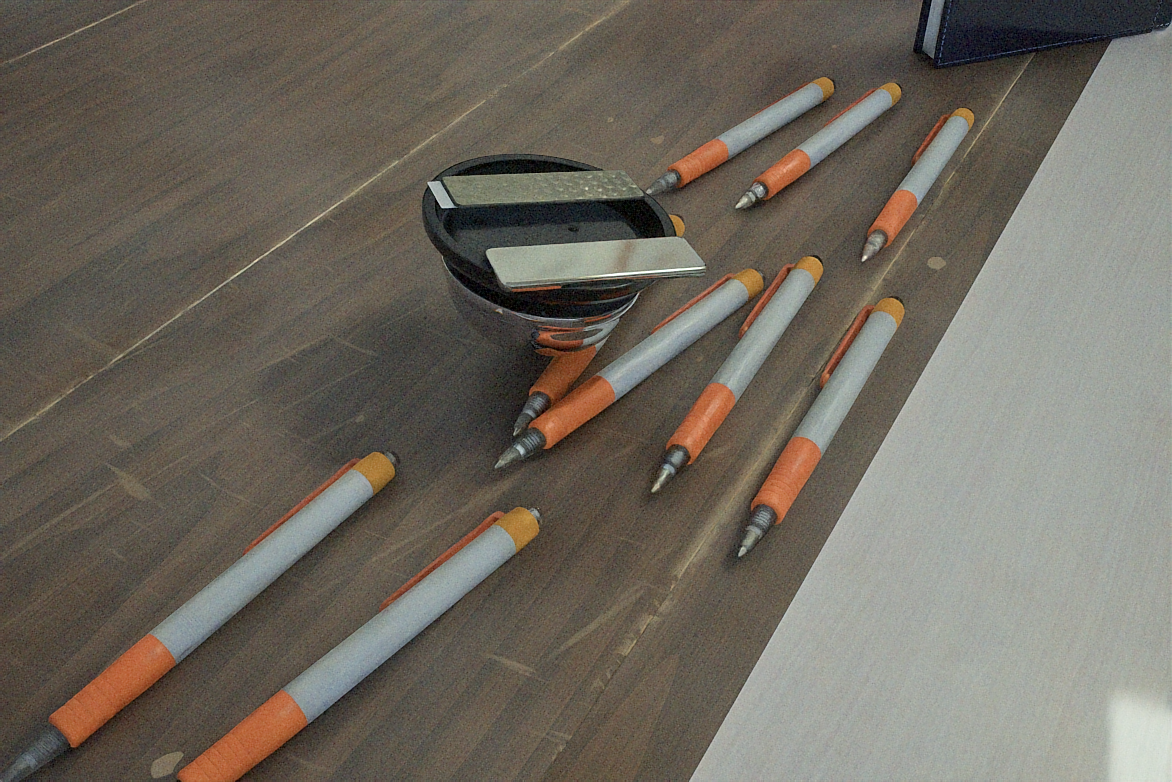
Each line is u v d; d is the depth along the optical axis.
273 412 0.369
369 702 0.286
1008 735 0.278
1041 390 0.376
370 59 0.568
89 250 0.439
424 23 0.602
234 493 0.341
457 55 0.572
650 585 0.315
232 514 0.335
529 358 0.390
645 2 0.623
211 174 0.483
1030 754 0.274
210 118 0.521
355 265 0.432
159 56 0.571
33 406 0.371
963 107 0.530
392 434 0.361
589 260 0.333
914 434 0.360
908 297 0.417
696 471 0.348
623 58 0.569
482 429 0.363
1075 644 0.299
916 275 0.427
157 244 0.443
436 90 0.543
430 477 0.346
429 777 0.270
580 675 0.292
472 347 0.394
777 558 0.322
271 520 0.333
